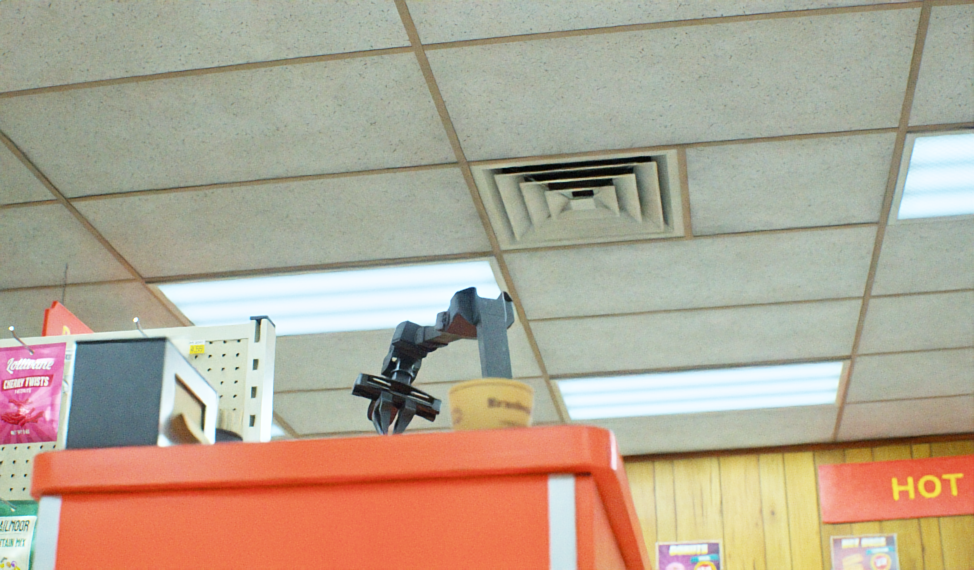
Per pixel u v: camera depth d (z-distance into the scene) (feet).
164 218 13.822
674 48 11.024
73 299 15.748
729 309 16.139
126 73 11.292
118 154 12.590
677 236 14.290
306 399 19.093
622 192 13.517
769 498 21.066
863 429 20.641
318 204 13.567
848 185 13.241
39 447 7.780
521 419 4.465
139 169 12.865
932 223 14.013
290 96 11.686
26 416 7.217
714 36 10.861
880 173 13.012
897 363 17.920
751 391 18.813
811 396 19.047
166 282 15.207
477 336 6.812
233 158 12.688
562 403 19.148
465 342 17.076
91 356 4.699
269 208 13.638
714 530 21.017
